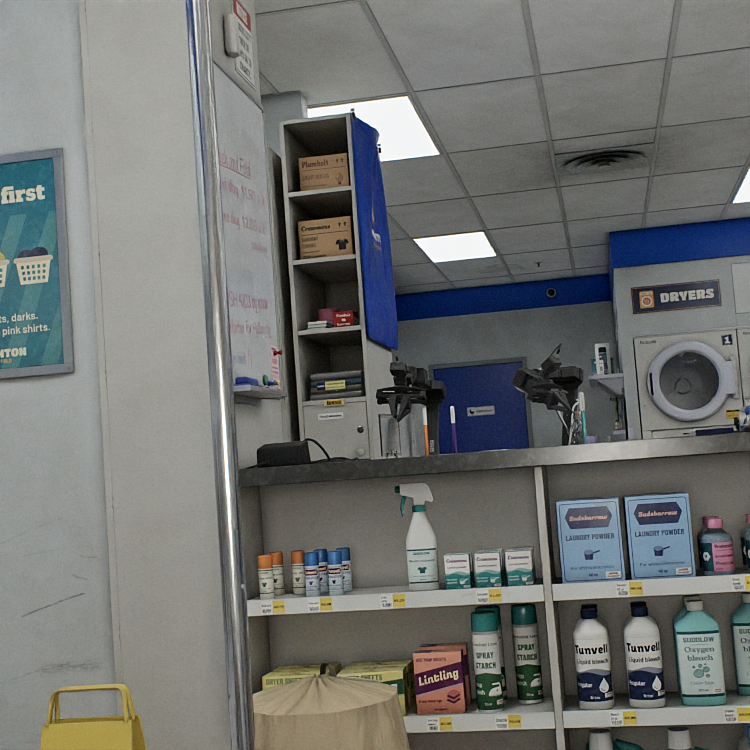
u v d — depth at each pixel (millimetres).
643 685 2869
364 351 5125
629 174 7933
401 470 2978
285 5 4682
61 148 3232
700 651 2860
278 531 3276
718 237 9756
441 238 9643
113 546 3109
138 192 3161
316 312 5577
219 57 3358
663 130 6907
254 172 3578
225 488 1080
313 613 3242
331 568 3056
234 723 1065
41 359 3204
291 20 4840
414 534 3029
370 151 5421
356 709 2532
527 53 5434
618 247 9903
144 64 3182
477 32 5125
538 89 5961
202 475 3077
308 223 5276
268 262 3645
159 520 3091
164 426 3105
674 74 5895
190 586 3063
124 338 3142
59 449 3187
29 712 3154
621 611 3090
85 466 3170
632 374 9825
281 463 3152
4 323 3232
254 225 3527
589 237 10107
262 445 3443
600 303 12186
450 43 5234
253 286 3461
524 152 7170
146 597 3084
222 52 3391
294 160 5410
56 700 2814
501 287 12388
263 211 3639
